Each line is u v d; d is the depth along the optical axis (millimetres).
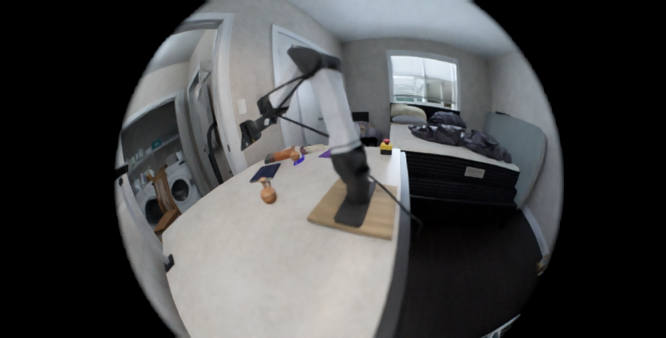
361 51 2036
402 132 1441
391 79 2189
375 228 292
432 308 494
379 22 1129
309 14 887
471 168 748
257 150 977
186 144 1042
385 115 2663
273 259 248
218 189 566
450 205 891
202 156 1496
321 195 450
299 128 1452
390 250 251
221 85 520
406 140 1095
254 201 448
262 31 564
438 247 907
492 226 843
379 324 128
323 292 188
